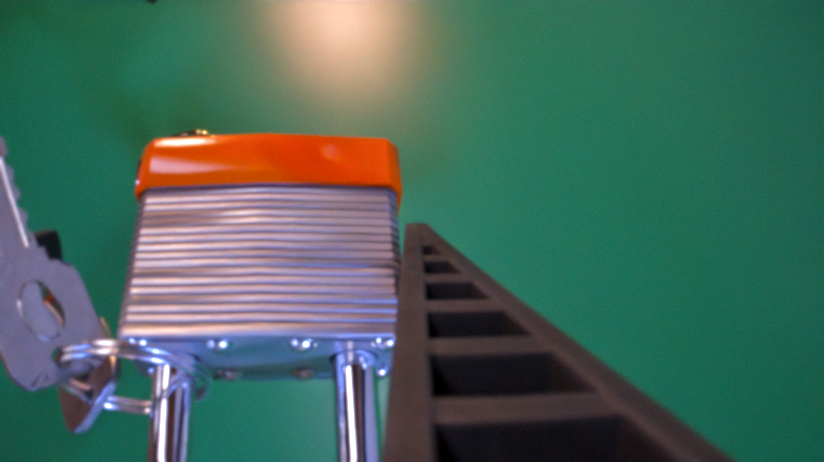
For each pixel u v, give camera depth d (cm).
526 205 39.2
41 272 9.4
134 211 43.1
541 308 36.6
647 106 40.9
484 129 41.8
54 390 38.4
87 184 44.7
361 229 11.2
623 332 35.3
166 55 48.8
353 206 11.4
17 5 56.2
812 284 34.4
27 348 8.6
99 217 43.4
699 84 41.1
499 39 44.6
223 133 44.6
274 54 46.9
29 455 36.7
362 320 10.2
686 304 35.3
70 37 52.1
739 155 38.6
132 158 45.0
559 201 39.0
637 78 41.9
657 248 37.0
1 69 52.4
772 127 39.0
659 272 36.4
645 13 44.1
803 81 40.1
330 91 44.7
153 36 50.0
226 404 36.7
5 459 36.8
